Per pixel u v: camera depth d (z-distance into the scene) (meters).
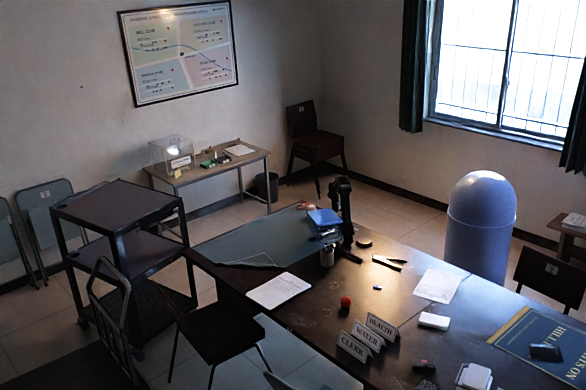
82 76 4.326
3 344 3.854
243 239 3.587
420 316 2.747
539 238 4.727
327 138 5.816
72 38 4.186
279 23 5.500
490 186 3.557
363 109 5.822
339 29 5.704
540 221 4.673
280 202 5.809
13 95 4.029
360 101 5.816
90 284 3.159
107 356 3.261
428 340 2.596
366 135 5.917
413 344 2.575
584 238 4.062
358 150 6.090
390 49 5.282
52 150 4.347
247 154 5.129
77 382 3.074
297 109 5.885
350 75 5.802
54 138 4.328
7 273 4.412
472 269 3.764
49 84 4.176
